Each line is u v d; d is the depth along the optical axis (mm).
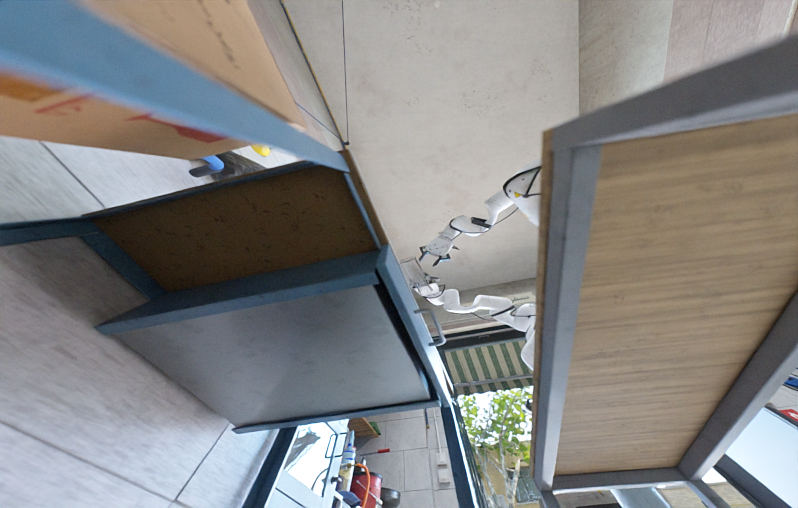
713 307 301
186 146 341
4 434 270
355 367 411
